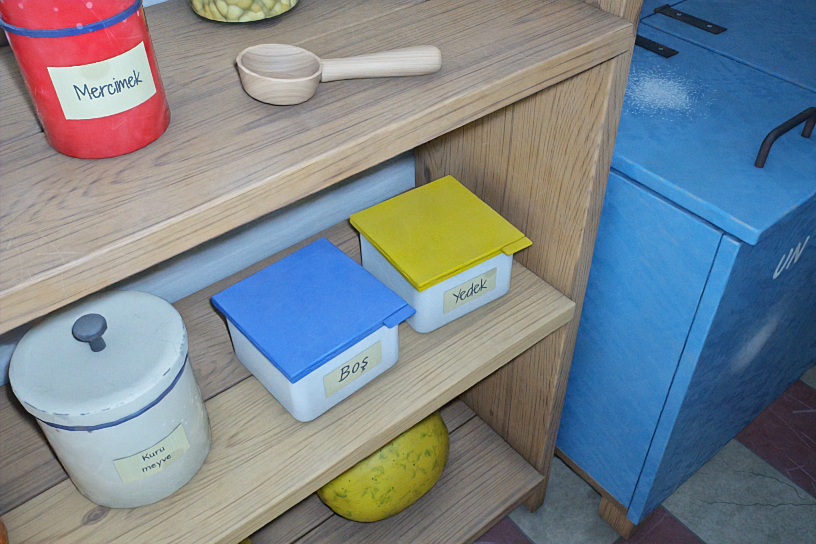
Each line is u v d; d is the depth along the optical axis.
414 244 0.789
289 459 0.695
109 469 0.615
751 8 1.068
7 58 0.584
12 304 0.393
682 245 0.774
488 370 0.792
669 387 0.887
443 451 1.001
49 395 0.572
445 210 0.832
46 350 0.608
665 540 1.130
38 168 0.470
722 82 0.909
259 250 0.902
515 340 0.802
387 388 0.755
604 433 1.033
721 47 0.979
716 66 0.940
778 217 0.714
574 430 1.090
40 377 0.587
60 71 0.431
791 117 0.847
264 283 0.747
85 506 0.661
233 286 0.744
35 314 0.405
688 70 0.933
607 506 1.128
